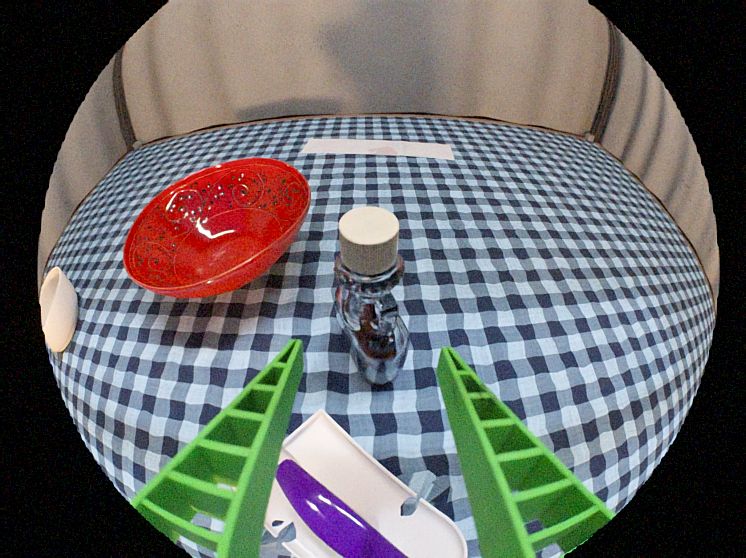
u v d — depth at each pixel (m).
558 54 0.464
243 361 0.205
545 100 0.562
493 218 0.331
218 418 0.057
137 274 0.186
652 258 0.295
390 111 0.590
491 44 0.478
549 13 0.380
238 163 0.287
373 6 0.410
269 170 0.287
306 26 0.436
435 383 0.198
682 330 0.212
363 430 0.175
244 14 0.392
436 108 0.589
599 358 0.204
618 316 0.233
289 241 0.211
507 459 0.052
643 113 0.396
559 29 0.411
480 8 0.408
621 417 0.164
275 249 0.196
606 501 0.115
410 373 0.203
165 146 0.521
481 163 0.430
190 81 0.484
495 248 0.295
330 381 0.198
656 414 0.155
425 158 0.431
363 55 0.488
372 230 0.121
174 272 0.232
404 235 0.305
